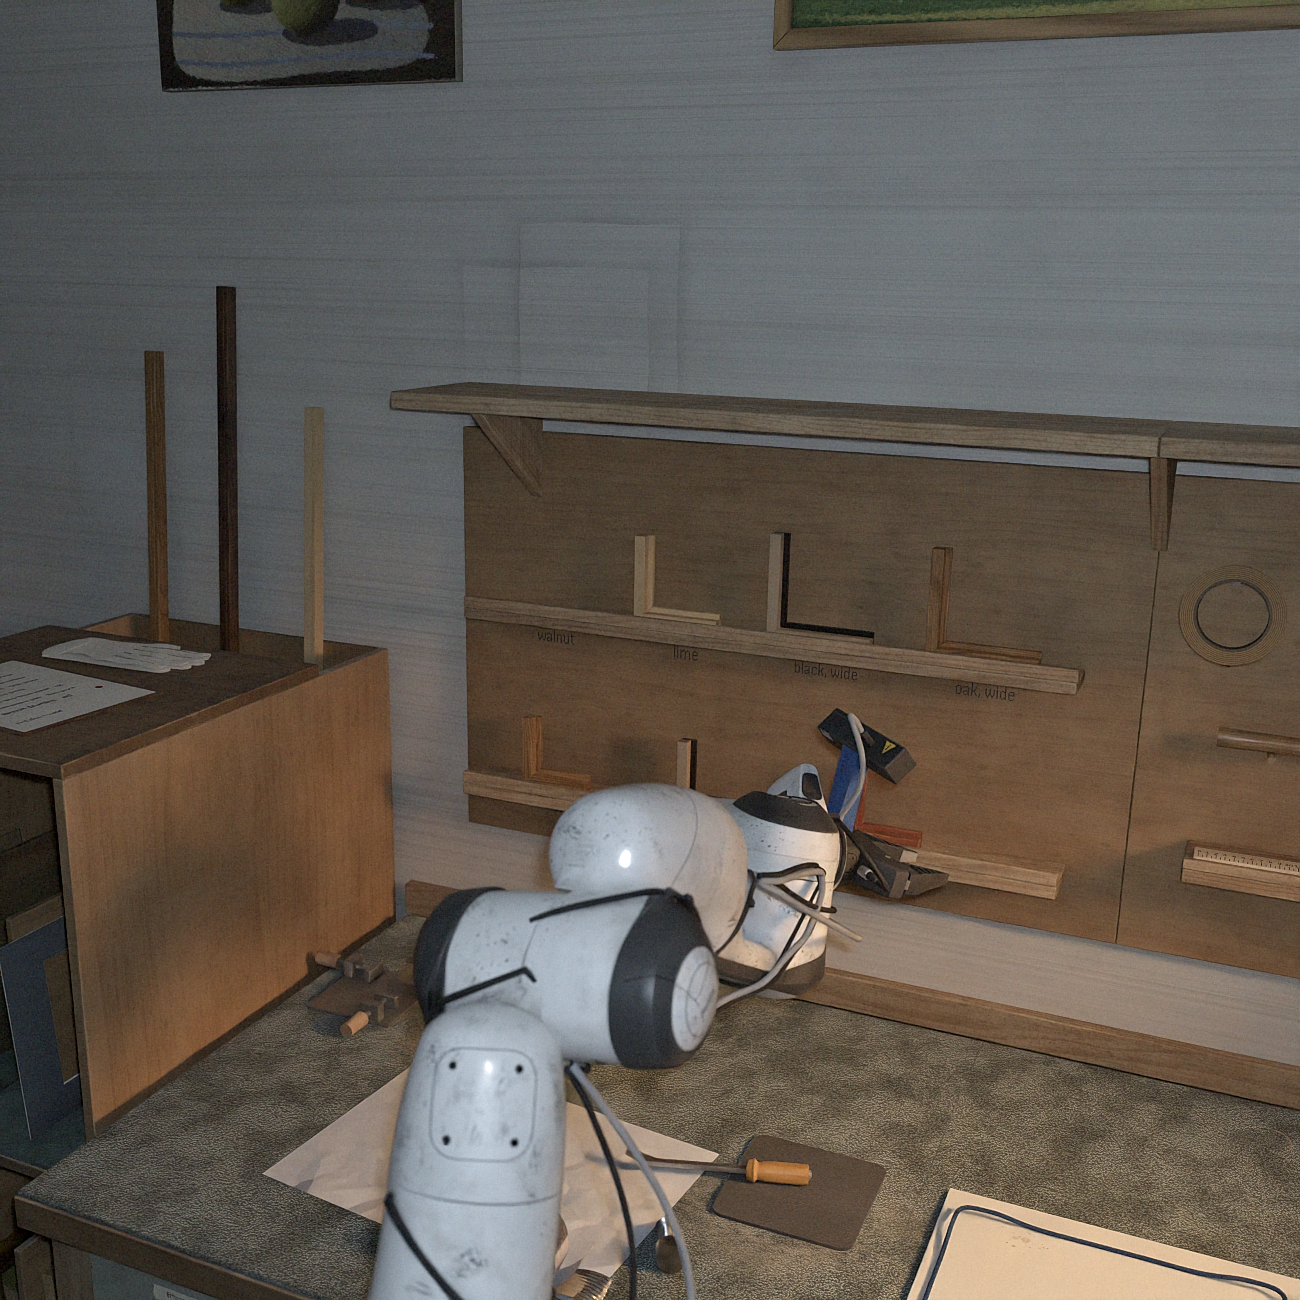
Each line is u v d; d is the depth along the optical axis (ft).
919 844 6.167
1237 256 5.336
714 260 6.140
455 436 6.847
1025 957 6.297
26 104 7.415
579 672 6.802
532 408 5.915
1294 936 5.759
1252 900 5.792
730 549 6.351
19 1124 6.127
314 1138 5.512
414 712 7.311
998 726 6.048
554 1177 2.928
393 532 7.112
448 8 6.288
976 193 5.653
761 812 4.321
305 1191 5.198
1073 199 5.517
